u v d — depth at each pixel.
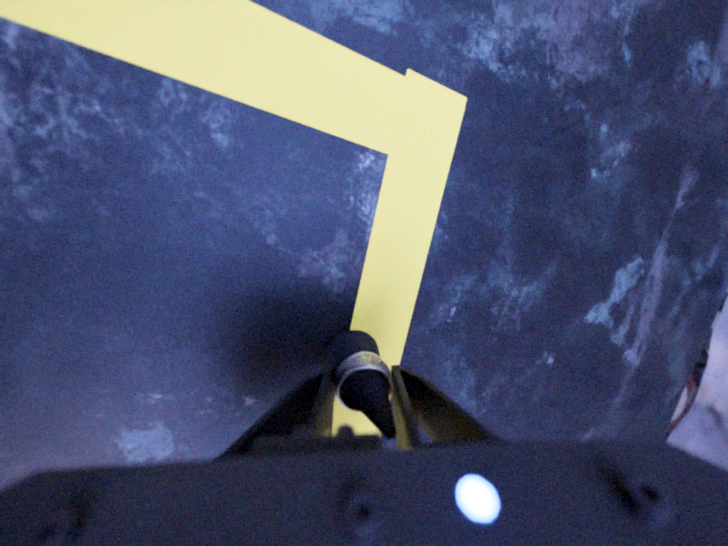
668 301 0.211
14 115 0.075
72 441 0.097
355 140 0.107
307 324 0.117
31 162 0.078
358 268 0.119
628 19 0.139
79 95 0.079
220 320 0.105
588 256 0.168
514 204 0.140
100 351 0.094
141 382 0.100
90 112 0.080
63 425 0.095
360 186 0.112
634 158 0.163
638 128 0.159
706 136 0.182
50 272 0.085
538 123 0.134
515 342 0.163
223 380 0.110
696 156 0.183
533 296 0.160
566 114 0.139
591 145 0.149
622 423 0.228
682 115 0.169
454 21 0.110
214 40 0.086
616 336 0.197
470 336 0.150
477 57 0.117
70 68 0.077
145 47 0.081
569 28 0.129
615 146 0.156
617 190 0.164
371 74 0.104
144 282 0.094
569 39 0.130
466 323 0.147
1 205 0.078
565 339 0.178
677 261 0.203
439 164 0.121
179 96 0.086
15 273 0.082
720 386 0.250
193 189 0.093
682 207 0.190
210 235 0.098
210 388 0.109
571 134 0.143
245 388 0.114
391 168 0.114
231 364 0.110
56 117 0.078
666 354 0.228
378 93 0.106
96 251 0.088
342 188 0.109
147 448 0.106
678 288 0.211
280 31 0.091
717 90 0.175
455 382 0.153
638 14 0.141
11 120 0.075
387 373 0.102
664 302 0.209
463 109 0.119
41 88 0.076
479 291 0.145
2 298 0.083
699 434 0.252
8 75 0.073
